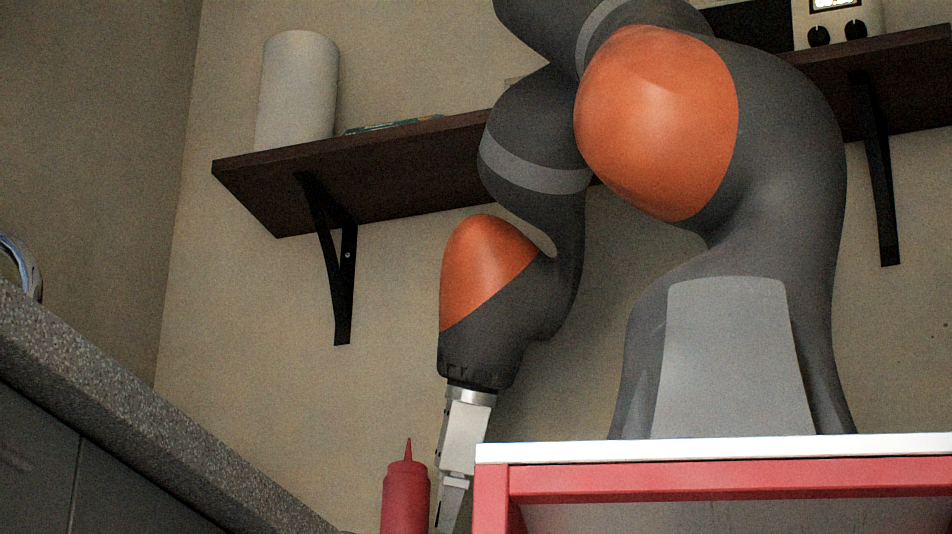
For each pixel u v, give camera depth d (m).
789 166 1.475
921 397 2.097
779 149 1.473
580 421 2.248
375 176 2.395
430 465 2.299
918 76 2.149
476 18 2.621
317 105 2.481
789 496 1.208
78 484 1.298
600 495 1.216
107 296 2.442
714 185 1.472
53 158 2.365
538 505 1.304
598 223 2.376
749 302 1.319
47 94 2.374
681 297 1.328
